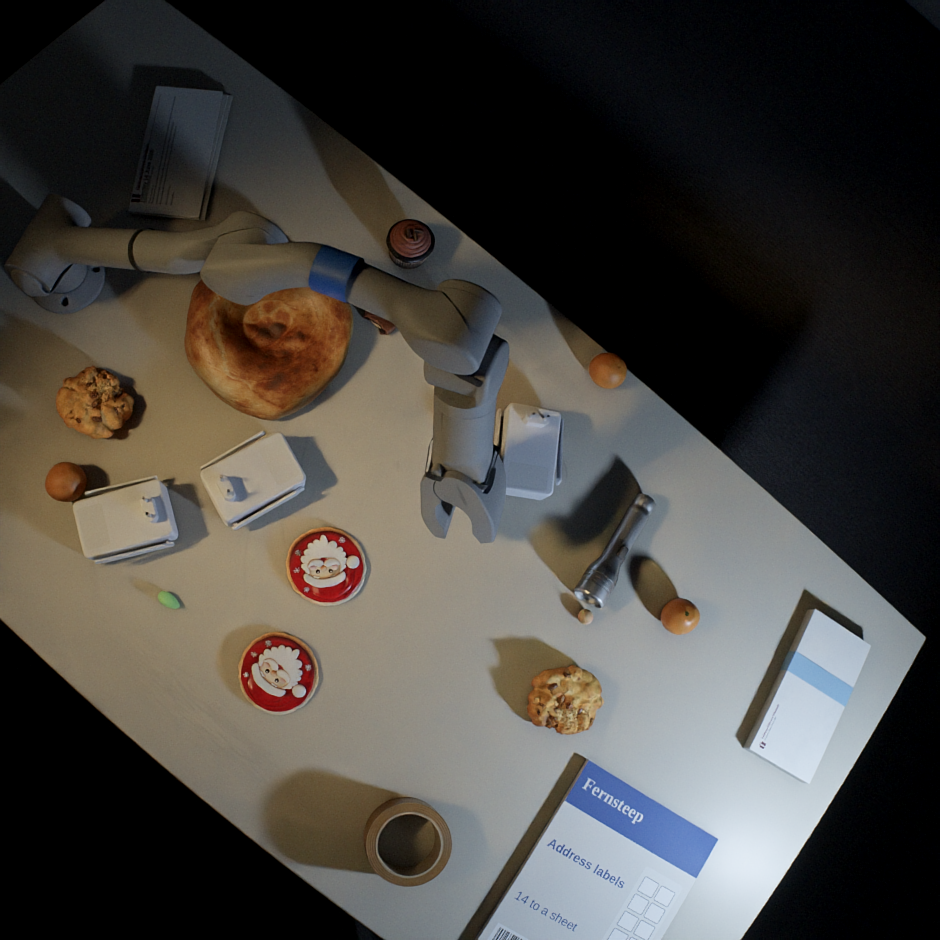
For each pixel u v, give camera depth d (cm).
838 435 213.7
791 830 114.0
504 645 112.1
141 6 121.6
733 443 207.1
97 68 118.1
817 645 118.3
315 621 108.2
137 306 112.1
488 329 80.0
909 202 235.9
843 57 243.8
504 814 107.4
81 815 162.2
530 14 223.5
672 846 109.3
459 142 210.3
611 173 216.8
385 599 110.4
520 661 112.0
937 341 226.9
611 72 224.2
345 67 209.0
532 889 104.8
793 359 215.6
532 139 214.5
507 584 113.8
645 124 222.4
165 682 103.0
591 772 109.4
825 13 246.8
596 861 107.1
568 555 116.2
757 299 217.3
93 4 188.9
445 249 122.2
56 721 165.2
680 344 210.0
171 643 104.1
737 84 232.1
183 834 165.5
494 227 207.0
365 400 115.4
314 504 111.2
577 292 207.5
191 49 121.6
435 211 123.2
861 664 119.0
